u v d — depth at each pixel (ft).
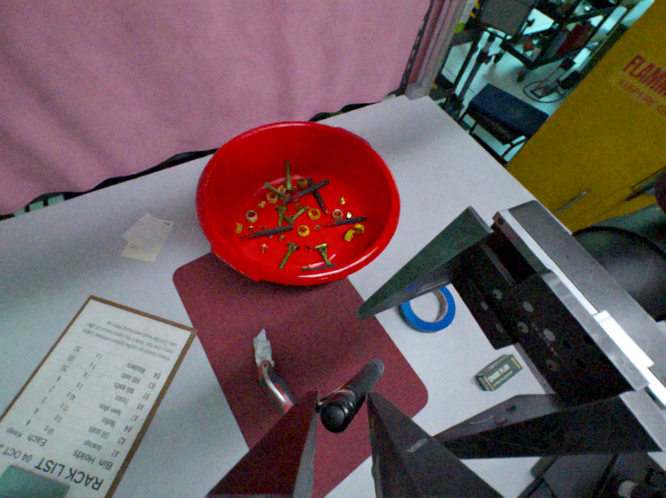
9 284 1.699
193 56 1.725
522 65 8.864
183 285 1.799
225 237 1.637
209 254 1.915
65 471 1.322
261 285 1.851
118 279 1.780
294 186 2.248
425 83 2.824
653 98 3.045
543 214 0.457
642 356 0.332
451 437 0.454
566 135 3.902
